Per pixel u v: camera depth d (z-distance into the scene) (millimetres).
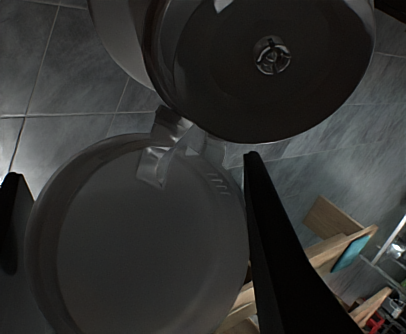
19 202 106
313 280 87
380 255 6169
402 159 5033
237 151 2648
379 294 3769
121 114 1881
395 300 9554
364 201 4988
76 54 1581
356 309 3493
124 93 1827
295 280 88
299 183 3517
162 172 2289
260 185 102
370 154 4228
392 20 2993
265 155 2899
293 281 87
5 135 1578
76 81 1644
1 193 104
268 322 99
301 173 3434
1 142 1584
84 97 1708
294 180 3422
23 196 109
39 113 1618
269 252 92
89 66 1644
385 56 3236
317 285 87
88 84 1686
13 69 1461
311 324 82
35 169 1749
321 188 3892
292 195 3561
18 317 102
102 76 1708
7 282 98
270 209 98
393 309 9343
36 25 1428
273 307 90
